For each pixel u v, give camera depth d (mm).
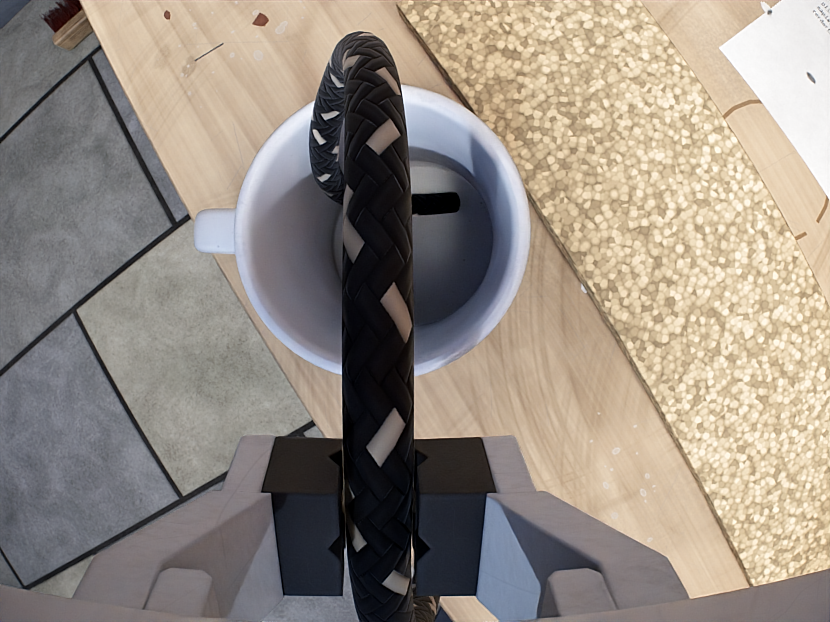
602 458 305
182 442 1245
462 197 301
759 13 285
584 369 304
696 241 278
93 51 1245
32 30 1264
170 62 324
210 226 227
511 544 75
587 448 305
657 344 282
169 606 54
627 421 303
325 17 313
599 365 303
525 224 187
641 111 279
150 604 54
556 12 282
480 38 286
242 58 319
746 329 277
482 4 285
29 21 1265
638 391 301
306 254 242
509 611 77
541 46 283
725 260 277
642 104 279
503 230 201
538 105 285
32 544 1312
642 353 283
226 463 1235
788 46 284
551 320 305
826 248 286
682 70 276
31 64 1265
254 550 75
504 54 285
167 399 1246
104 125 1244
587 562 64
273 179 203
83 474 1281
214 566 68
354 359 83
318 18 313
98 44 1241
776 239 273
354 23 311
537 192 286
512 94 286
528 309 306
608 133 281
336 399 319
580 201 284
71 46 1226
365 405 82
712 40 290
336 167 211
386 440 82
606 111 281
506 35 285
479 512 79
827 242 286
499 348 309
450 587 83
